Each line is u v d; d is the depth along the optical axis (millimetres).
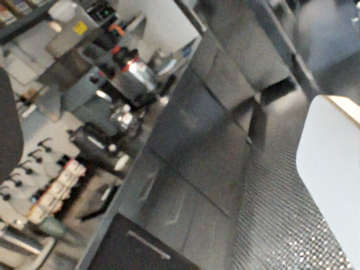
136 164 1457
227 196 2023
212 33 2730
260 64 2874
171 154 1719
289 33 3478
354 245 54
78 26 1745
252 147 2624
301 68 3061
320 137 69
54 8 1752
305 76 2899
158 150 1643
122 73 2104
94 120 1886
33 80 1826
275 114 2763
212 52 2576
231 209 2008
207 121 2148
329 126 65
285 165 2193
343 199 58
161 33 2734
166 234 1485
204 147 2006
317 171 69
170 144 1742
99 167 1755
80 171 1742
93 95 1776
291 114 2600
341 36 3001
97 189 1454
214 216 1837
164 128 1748
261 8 2845
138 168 1458
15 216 1503
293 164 2147
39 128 1754
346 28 3051
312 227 1691
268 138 2566
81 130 1723
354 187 55
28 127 1705
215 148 2110
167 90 2005
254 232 1934
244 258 1839
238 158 2322
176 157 1744
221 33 2718
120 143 1777
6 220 1467
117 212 1319
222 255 1770
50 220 1347
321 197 67
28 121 1717
